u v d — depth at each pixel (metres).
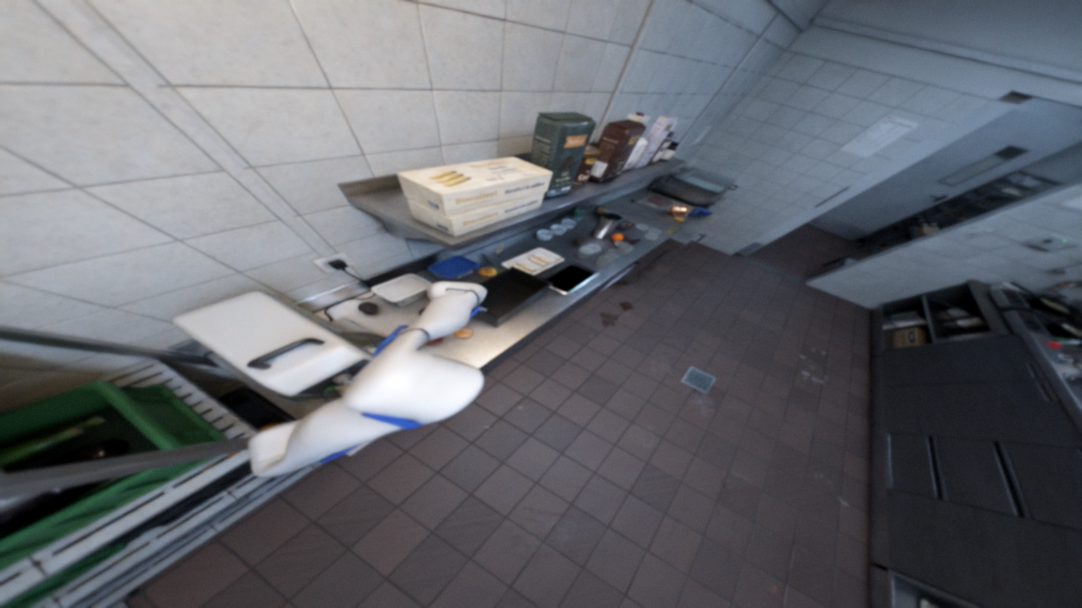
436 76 0.561
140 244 0.478
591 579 1.128
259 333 0.469
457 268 1.066
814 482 1.560
